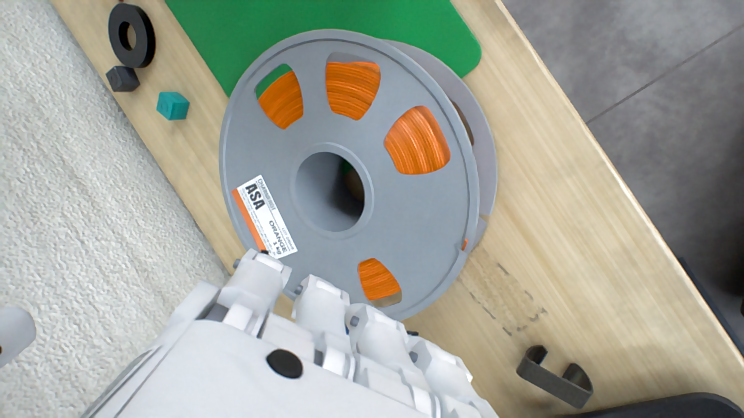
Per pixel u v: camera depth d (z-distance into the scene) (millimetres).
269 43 330
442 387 102
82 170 406
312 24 308
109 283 372
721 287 943
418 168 236
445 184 229
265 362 58
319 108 250
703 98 860
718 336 247
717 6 809
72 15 435
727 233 908
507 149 272
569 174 259
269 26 326
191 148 410
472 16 258
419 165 235
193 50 372
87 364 330
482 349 325
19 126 383
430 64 273
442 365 111
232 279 94
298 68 248
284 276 112
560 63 961
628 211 250
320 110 251
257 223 304
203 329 59
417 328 348
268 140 276
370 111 236
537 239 280
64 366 318
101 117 451
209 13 349
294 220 287
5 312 82
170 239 439
